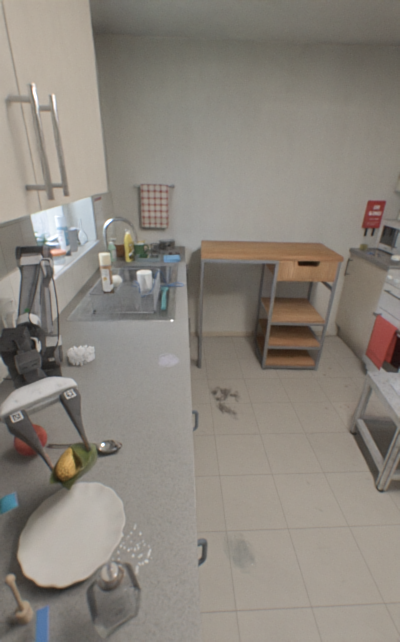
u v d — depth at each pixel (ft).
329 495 5.456
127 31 6.931
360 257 8.940
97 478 2.297
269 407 7.456
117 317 4.754
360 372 8.836
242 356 9.475
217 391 7.956
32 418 2.830
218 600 4.096
